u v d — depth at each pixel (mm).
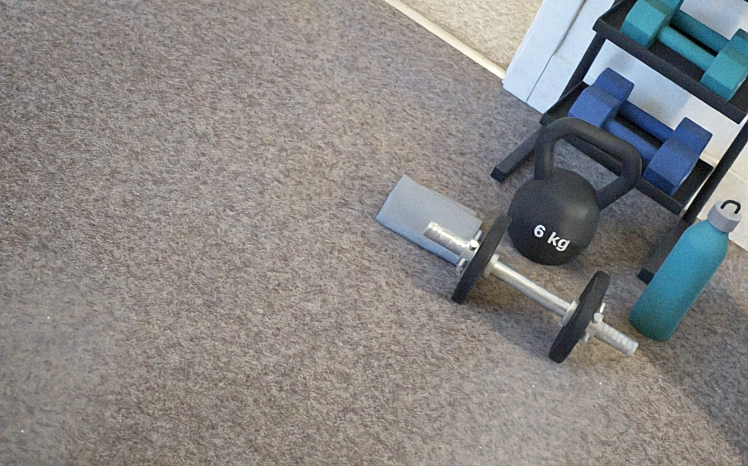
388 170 2203
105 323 1682
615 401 1975
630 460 1886
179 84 2151
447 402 1825
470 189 2258
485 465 1761
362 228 2052
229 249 1888
